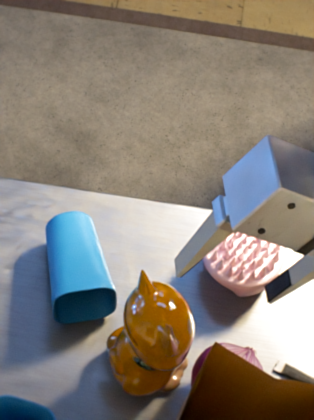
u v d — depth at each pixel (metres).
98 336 0.986
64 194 1.065
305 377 0.972
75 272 0.952
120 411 0.948
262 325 1.004
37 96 2.231
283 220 0.743
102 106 2.229
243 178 0.752
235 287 0.977
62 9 2.363
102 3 2.383
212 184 2.145
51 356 0.971
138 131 2.201
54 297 0.943
